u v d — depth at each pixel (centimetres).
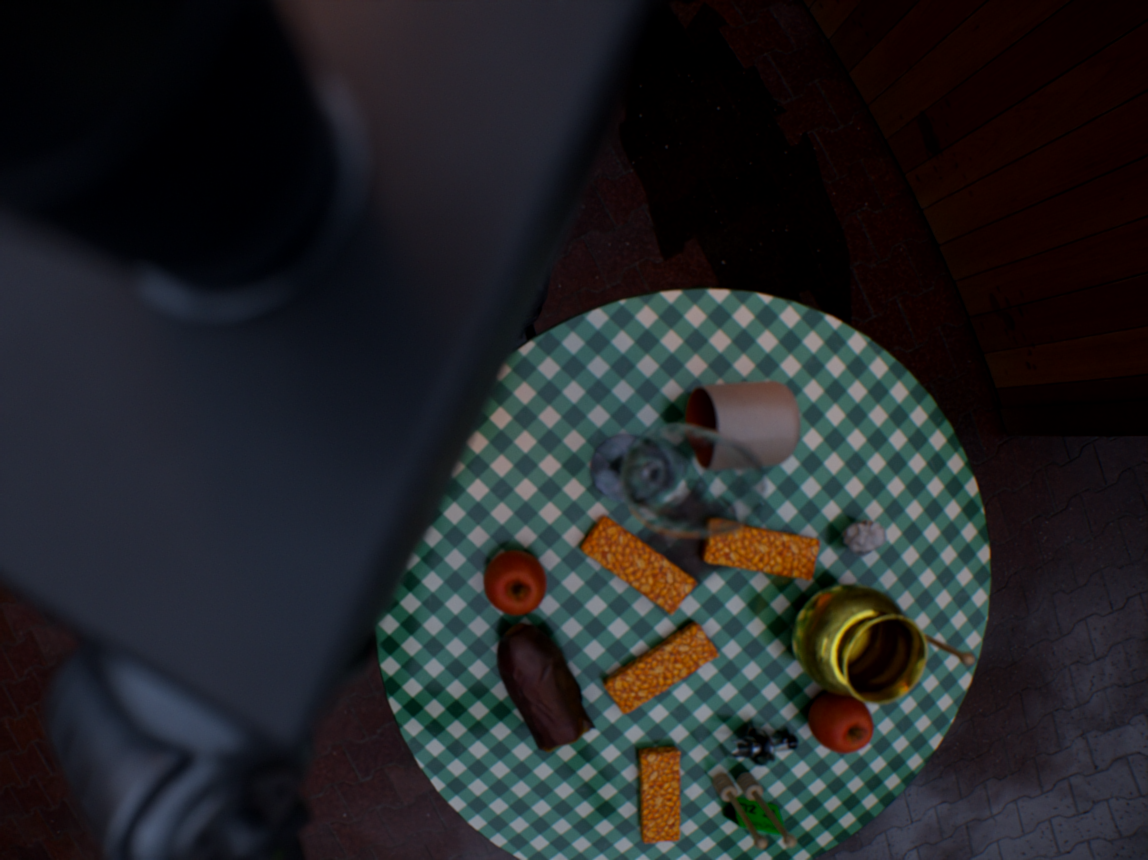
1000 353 122.5
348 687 173.7
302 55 8.3
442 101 11.2
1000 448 131.8
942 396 133.7
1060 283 98.1
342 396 12.3
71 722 19.4
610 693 54.0
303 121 8.8
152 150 6.6
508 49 10.8
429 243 11.6
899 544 48.7
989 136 98.1
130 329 13.0
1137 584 127.4
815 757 52.4
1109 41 76.2
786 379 49.0
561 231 20.5
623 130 141.0
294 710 13.5
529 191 11.1
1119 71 76.5
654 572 51.9
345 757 176.8
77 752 18.9
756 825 51.2
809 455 49.5
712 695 53.7
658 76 137.2
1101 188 84.0
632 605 54.0
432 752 59.4
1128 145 78.9
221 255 9.9
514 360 53.2
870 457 48.4
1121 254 85.5
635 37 11.6
